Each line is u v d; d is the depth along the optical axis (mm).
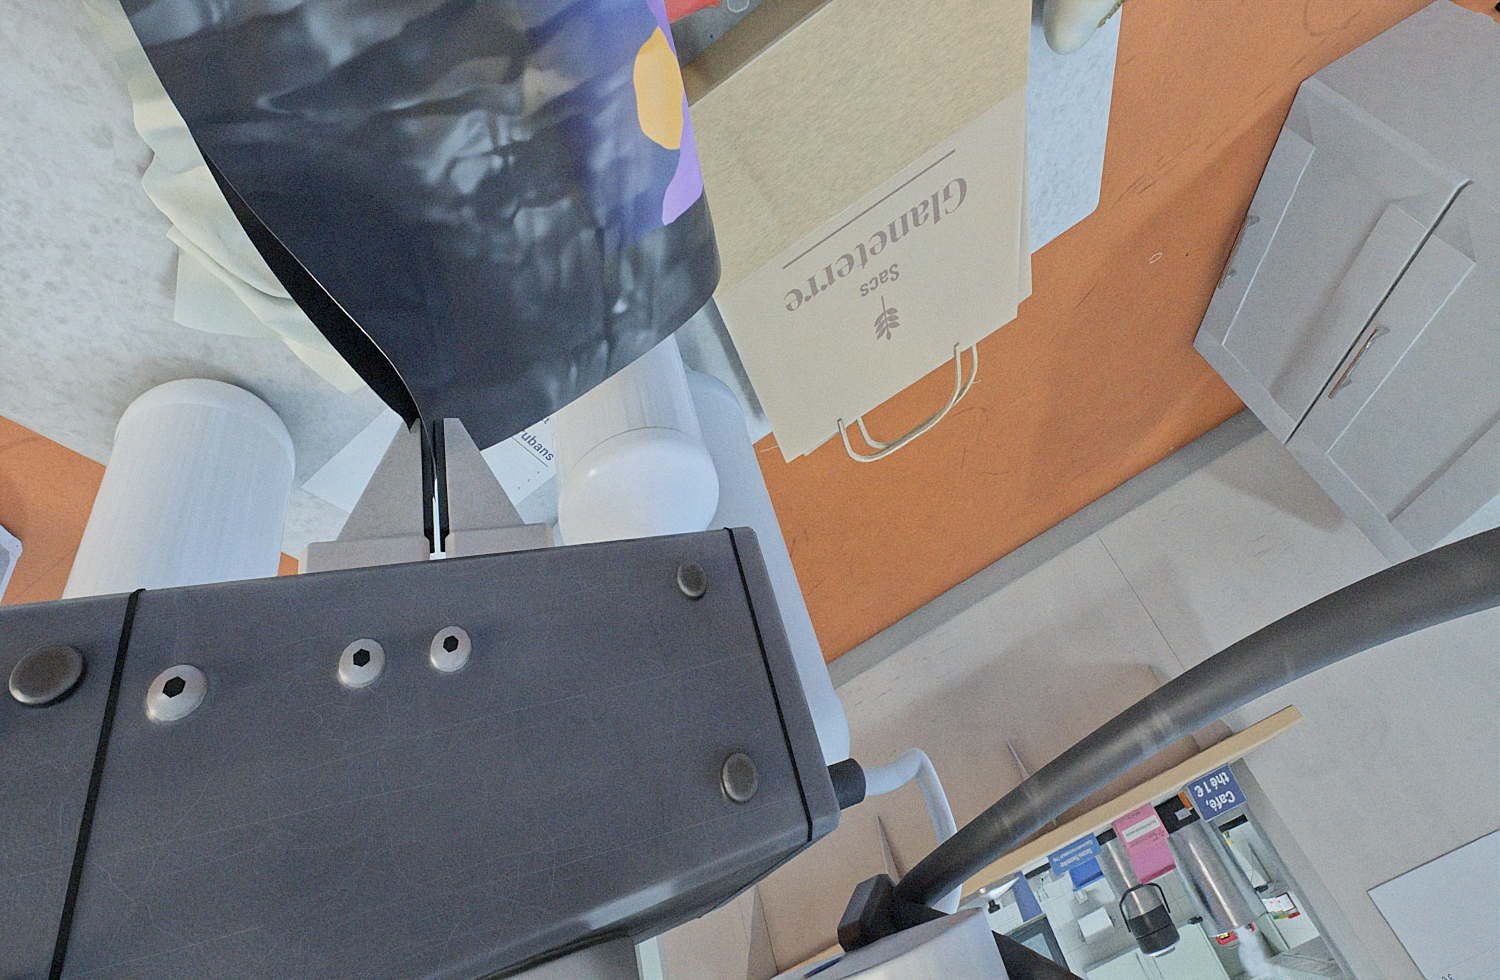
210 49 133
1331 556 2227
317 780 75
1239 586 2306
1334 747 2031
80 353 269
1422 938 1796
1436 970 1762
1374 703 2032
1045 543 2637
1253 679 81
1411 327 1360
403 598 89
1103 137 379
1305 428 1715
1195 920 2333
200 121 128
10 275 242
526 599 96
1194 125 1387
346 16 144
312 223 133
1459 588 64
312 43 142
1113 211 1483
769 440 1616
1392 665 2049
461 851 77
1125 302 1747
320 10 142
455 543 117
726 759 96
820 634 2574
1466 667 1976
